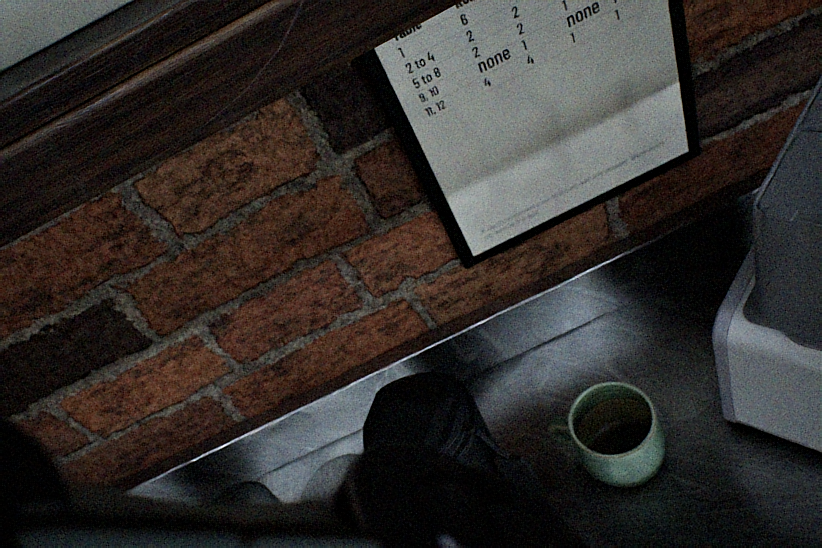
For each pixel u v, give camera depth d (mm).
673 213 628
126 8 274
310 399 653
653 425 496
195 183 497
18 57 284
